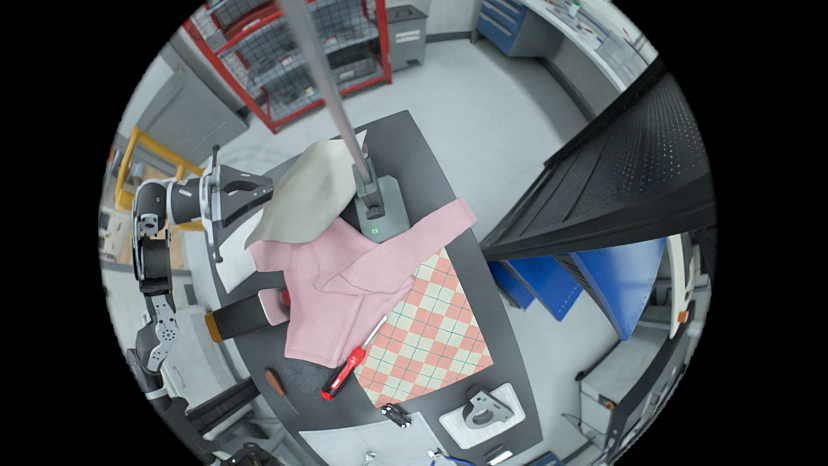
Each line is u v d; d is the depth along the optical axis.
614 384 0.749
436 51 1.567
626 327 0.373
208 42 0.395
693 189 0.071
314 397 0.385
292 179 0.392
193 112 0.903
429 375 0.395
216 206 0.205
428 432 0.371
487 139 1.420
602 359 1.087
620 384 0.698
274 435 0.754
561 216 0.621
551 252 0.474
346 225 0.414
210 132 1.209
